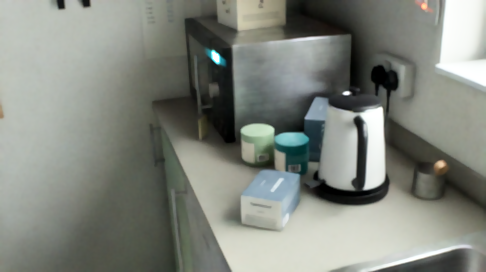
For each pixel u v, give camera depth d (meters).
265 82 1.420
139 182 1.981
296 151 1.257
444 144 1.251
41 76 1.720
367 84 1.567
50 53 1.703
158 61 1.833
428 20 1.222
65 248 1.981
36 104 1.748
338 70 1.481
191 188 1.261
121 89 1.826
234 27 1.546
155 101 1.855
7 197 1.833
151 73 1.841
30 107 1.745
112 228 2.016
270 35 1.453
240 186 1.246
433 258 0.974
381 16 1.433
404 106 1.394
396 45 1.385
